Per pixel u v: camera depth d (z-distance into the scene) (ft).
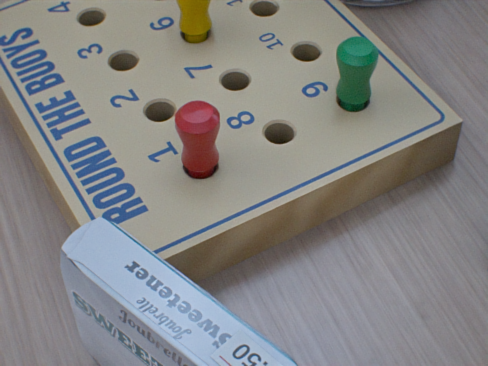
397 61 1.310
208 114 1.104
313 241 1.200
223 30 1.357
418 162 1.245
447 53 1.439
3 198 1.252
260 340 0.842
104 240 0.919
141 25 1.368
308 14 1.380
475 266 1.170
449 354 1.086
